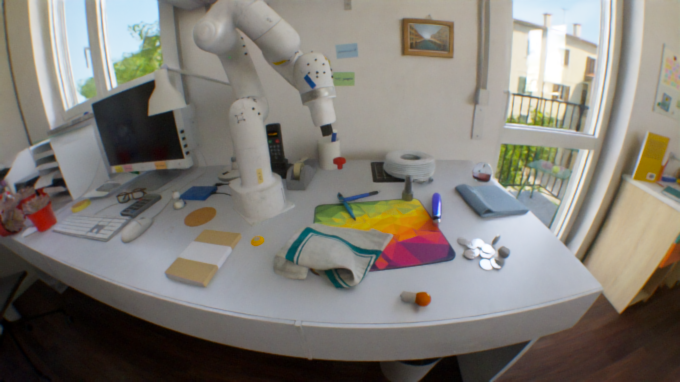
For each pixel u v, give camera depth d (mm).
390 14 644
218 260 383
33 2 468
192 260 379
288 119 835
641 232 660
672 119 594
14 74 647
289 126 847
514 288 302
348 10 646
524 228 439
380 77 748
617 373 466
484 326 277
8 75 632
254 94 531
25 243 368
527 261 349
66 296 911
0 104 620
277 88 782
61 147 593
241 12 347
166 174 856
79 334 715
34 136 895
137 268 359
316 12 653
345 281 340
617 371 473
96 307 914
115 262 366
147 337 837
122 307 362
